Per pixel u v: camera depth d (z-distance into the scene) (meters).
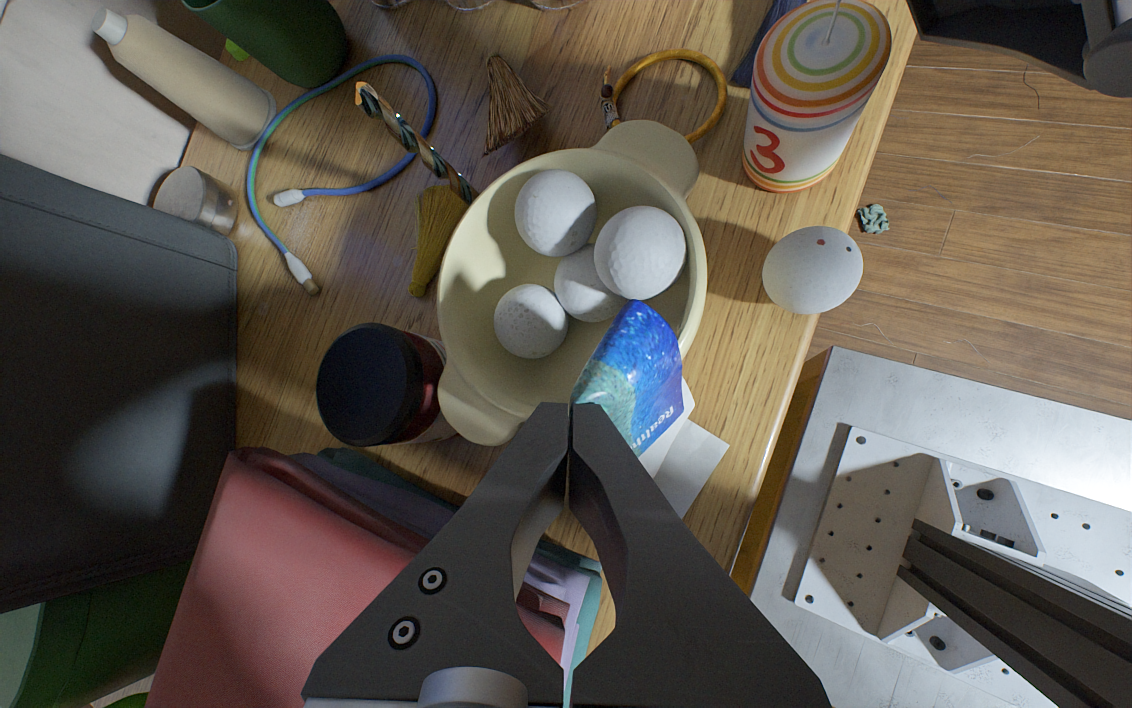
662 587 0.083
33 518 0.240
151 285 0.312
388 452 0.302
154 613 0.310
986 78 0.856
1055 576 0.299
